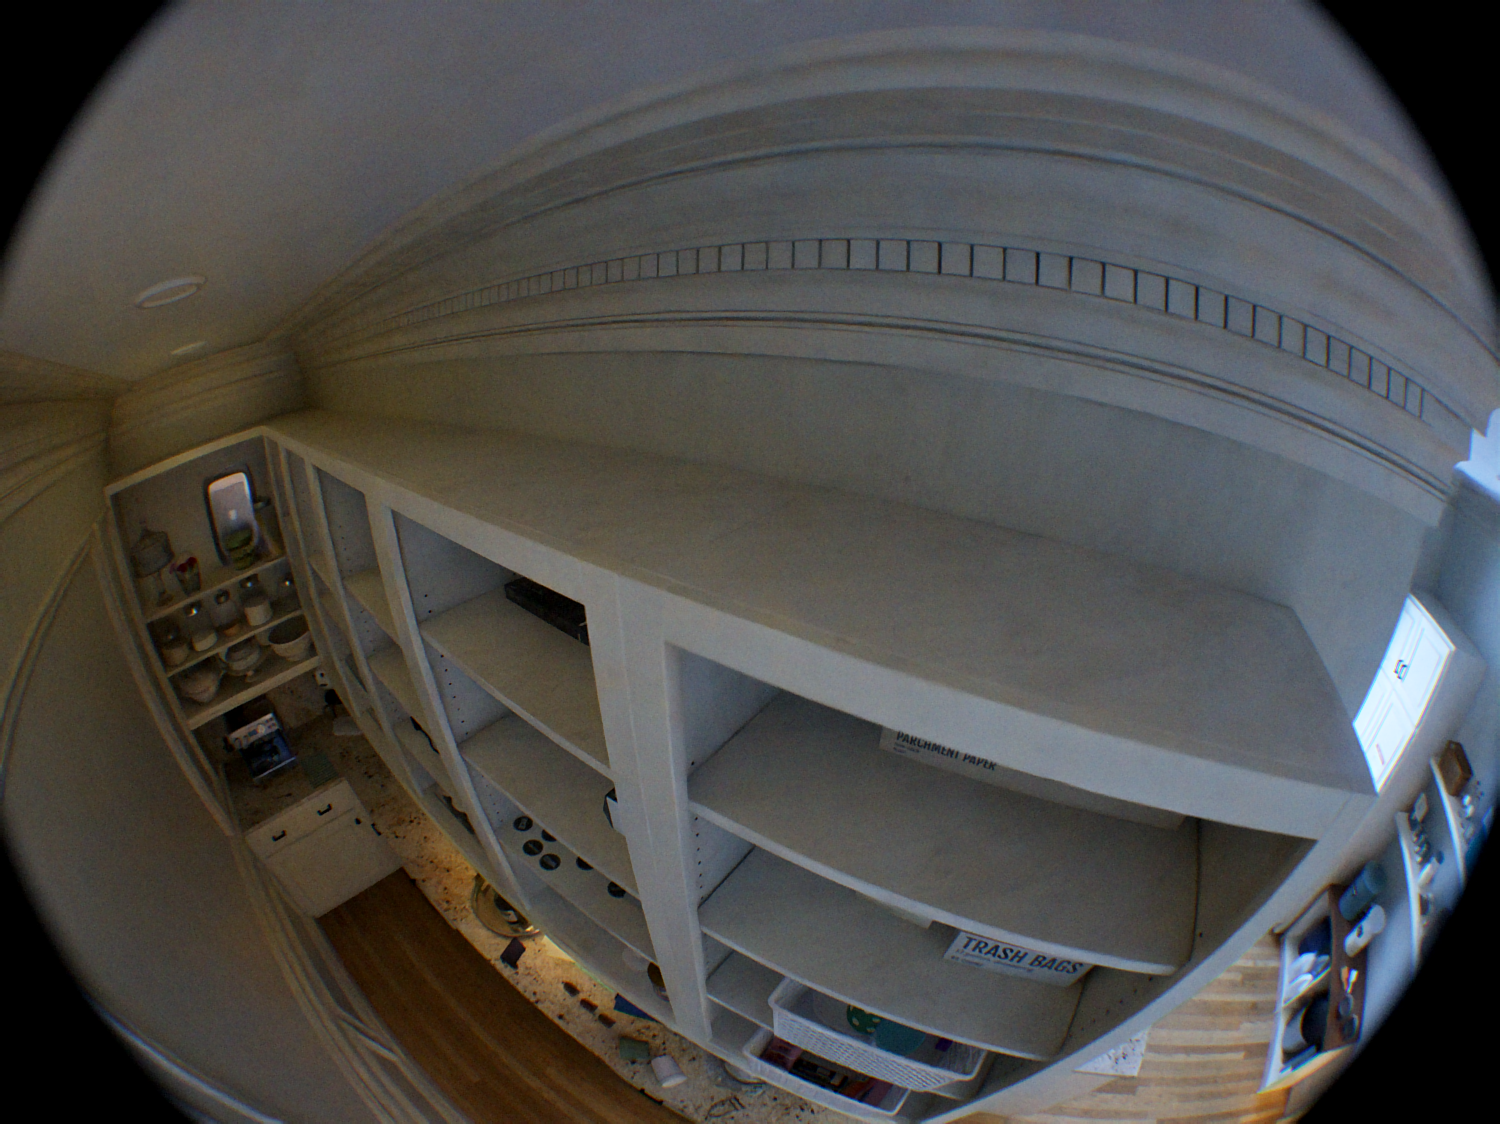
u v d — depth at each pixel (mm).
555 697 703
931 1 153
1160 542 436
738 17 195
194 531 1624
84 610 605
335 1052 675
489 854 1122
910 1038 525
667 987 789
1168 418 387
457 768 946
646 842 558
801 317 568
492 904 1597
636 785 518
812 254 499
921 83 233
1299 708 215
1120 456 440
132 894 291
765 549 469
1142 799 231
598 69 254
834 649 329
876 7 171
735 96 295
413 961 1873
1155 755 222
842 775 546
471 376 1011
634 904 930
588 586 447
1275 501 340
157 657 1298
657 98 302
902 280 478
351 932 1894
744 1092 994
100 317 255
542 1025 1723
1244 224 220
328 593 1632
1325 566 308
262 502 1793
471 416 1052
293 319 1156
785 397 637
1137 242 313
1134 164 256
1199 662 288
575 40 206
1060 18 129
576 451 807
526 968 1366
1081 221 334
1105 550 476
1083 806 456
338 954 1715
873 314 525
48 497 413
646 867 587
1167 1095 775
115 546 1033
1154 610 362
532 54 213
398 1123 568
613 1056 1090
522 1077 1401
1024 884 386
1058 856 408
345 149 265
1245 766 188
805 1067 766
